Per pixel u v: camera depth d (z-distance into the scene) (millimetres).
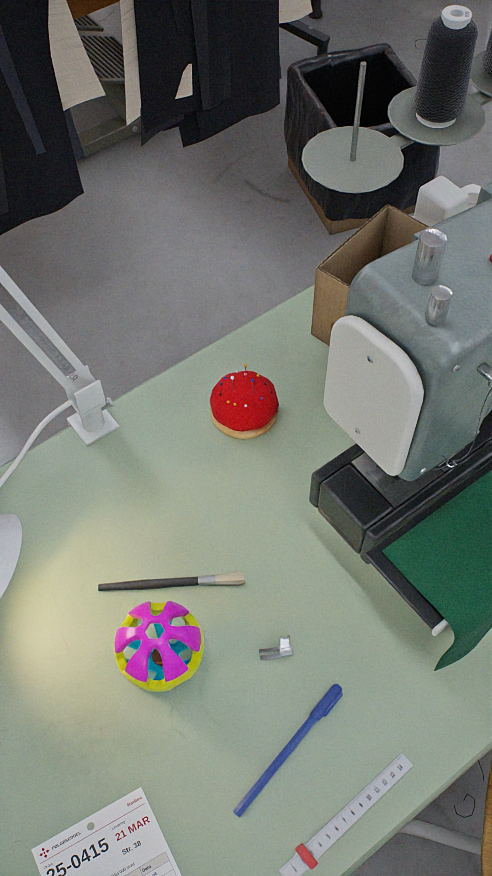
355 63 2171
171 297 2122
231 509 899
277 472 924
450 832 1284
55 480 922
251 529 886
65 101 1575
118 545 878
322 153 882
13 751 765
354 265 1009
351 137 896
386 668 802
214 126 1846
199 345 2034
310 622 829
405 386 563
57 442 950
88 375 883
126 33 1555
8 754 763
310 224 2261
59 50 1500
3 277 718
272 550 872
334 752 760
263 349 1020
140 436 953
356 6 2842
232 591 848
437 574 716
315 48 2710
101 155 2431
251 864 711
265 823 729
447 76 848
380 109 2295
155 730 773
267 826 727
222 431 949
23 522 894
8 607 841
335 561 864
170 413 970
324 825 727
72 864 712
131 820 730
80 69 1556
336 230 2228
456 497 760
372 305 576
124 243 2230
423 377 567
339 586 849
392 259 585
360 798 737
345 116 2312
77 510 901
